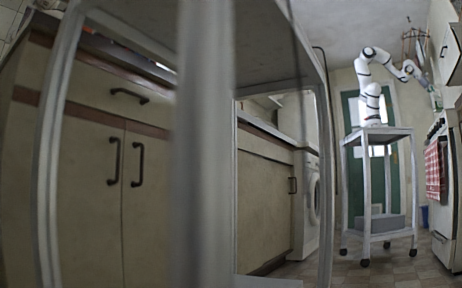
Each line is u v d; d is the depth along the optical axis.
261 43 0.705
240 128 1.321
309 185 2.039
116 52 0.689
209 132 0.221
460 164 0.959
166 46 0.719
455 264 0.865
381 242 2.195
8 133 0.443
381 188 3.332
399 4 2.154
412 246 1.469
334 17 2.641
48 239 0.388
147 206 0.783
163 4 0.534
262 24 0.616
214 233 0.214
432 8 1.938
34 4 0.868
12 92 0.453
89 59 0.641
